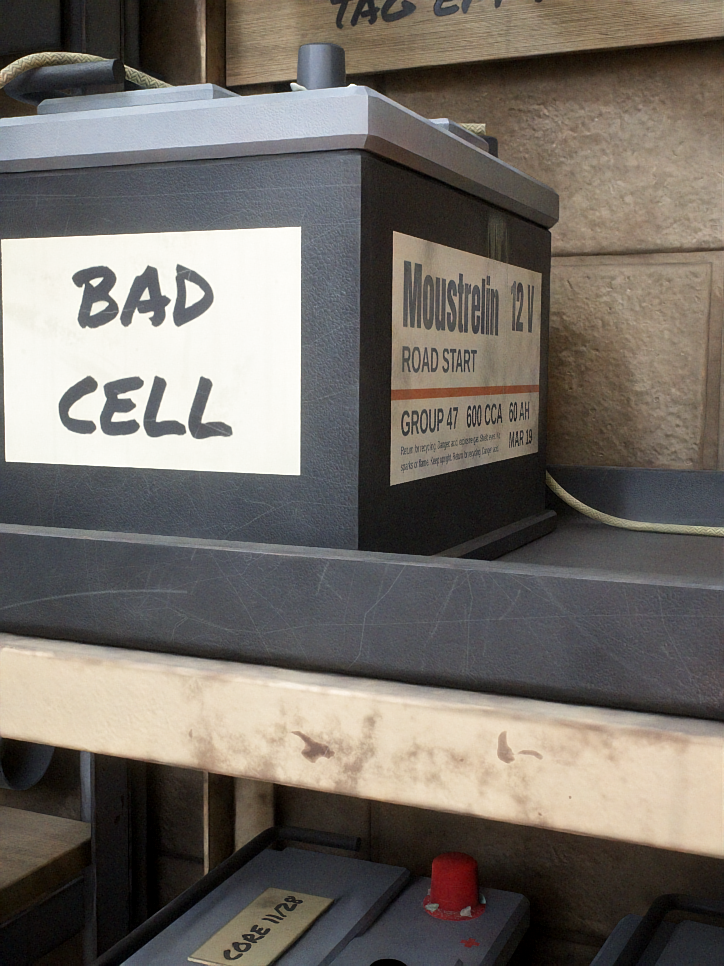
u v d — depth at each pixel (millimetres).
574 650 306
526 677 313
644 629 298
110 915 796
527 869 742
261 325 397
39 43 785
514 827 744
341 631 334
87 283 423
